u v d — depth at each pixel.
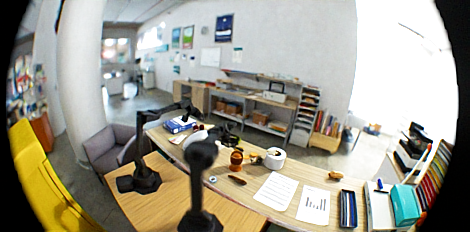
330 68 2.441
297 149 2.697
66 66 0.885
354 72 2.128
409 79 2.056
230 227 0.476
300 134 2.757
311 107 2.597
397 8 1.093
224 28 3.744
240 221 0.512
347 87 2.286
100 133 1.281
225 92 3.346
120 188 0.512
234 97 3.260
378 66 2.993
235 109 3.577
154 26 6.158
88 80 1.273
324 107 2.673
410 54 1.786
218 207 0.588
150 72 6.489
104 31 5.901
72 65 0.963
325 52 2.429
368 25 2.838
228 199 0.707
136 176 0.580
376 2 1.615
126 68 8.223
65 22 0.650
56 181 0.226
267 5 2.893
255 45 3.345
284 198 0.675
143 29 7.109
